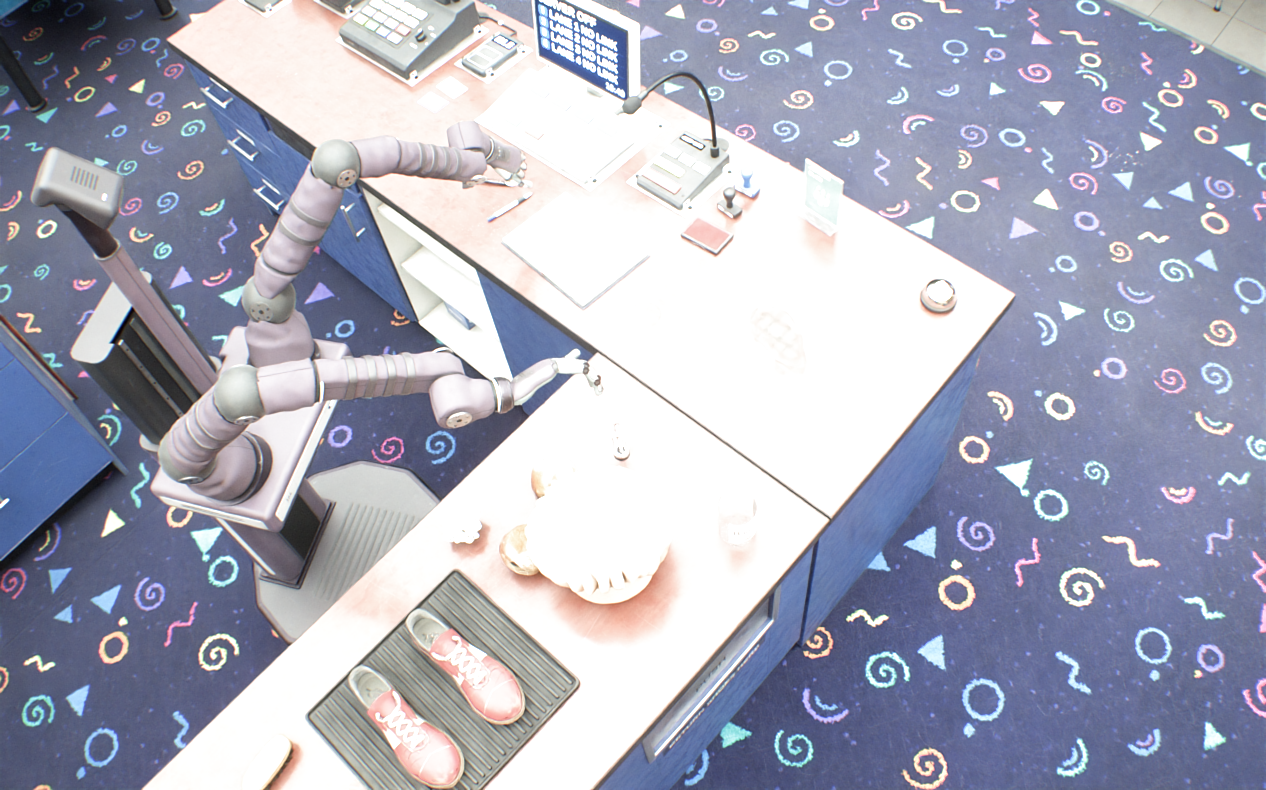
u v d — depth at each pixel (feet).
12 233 13.211
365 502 9.380
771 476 6.789
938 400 7.722
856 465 6.755
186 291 12.212
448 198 8.472
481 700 5.947
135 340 6.362
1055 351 10.559
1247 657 8.554
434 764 5.740
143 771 8.938
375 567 6.667
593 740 5.917
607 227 8.055
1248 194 11.528
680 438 6.996
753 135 12.723
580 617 6.353
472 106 9.095
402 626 6.384
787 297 7.571
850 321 7.400
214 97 10.230
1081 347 10.555
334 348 7.292
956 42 13.424
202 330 11.833
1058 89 12.765
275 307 6.734
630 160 8.512
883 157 12.323
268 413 5.393
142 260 12.601
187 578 10.029
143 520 10.455
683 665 6.121
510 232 8.188
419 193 8.541
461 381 5.728
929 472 9.235
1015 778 8.248
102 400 11.406
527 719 5.987
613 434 6.741
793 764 8.527
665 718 6.680
